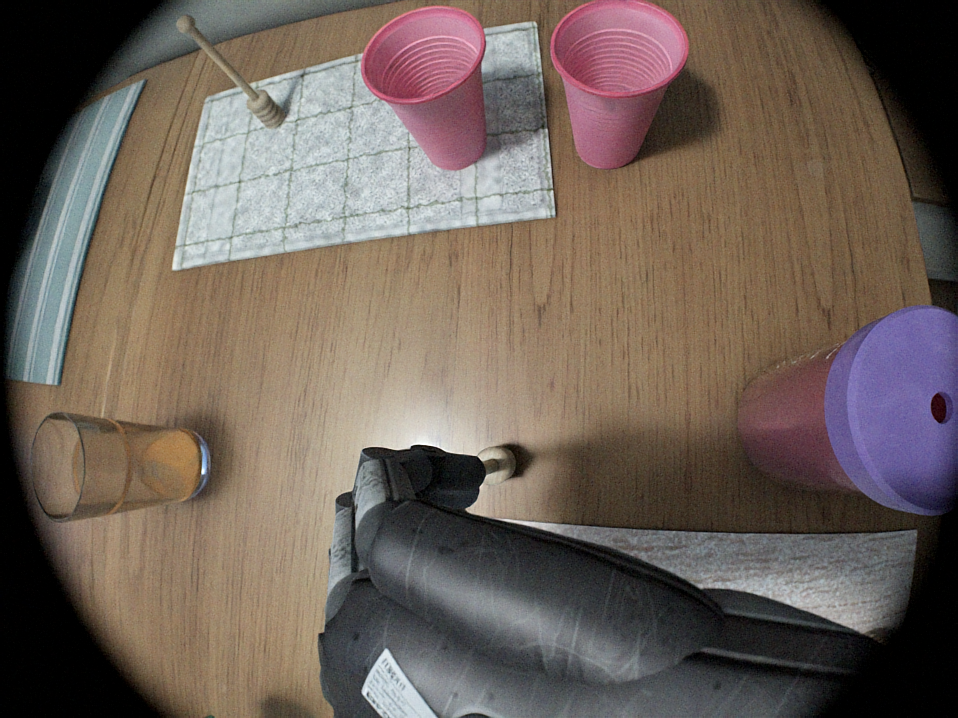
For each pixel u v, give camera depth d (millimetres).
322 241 296
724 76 273
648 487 235
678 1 291
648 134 274
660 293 254
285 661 250
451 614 57
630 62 237
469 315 271
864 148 247
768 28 275
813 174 250
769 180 255
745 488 226
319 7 755
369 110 311
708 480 230
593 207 271
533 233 274
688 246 256
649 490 235
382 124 307
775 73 267
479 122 255
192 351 303
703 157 265
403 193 292
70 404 319
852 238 239
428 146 261
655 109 223
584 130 240
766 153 258
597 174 275
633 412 244
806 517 217
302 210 304
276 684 248
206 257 313
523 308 266
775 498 222
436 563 60
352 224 294
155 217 337
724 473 230
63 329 332
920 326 128
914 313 129
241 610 261
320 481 268
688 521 228
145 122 367
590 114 221
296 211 305
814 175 250
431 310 276
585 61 238
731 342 242
